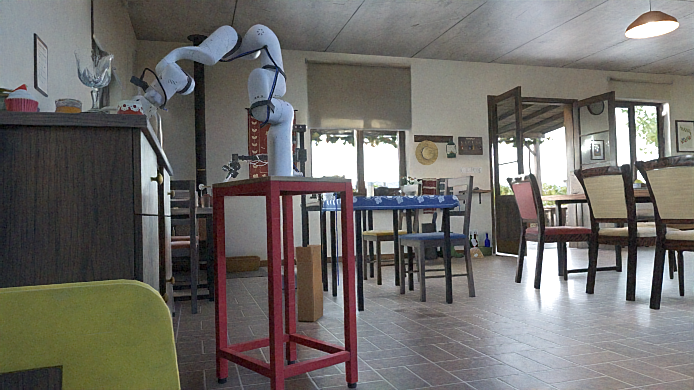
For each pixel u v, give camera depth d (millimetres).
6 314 251
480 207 7332
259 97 1855
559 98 7775
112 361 263
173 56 1793
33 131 1170
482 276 4886
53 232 1175
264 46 1919
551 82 7755
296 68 6625
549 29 6126
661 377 1892
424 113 7128
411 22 5773
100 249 1202
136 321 273
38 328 254
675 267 4824
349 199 1888
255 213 6411
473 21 5796
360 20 5669
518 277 4377
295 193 2131
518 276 4377
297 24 5736
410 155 7045
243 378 2018
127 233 1220
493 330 2699
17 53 1905
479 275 4966
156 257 1650
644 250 7182
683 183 2924
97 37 3425
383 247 6886
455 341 2495
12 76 1847
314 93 6665
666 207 3066
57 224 1178
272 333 1665
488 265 5827
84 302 266
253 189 1758
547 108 10043
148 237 1383
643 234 3436
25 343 250
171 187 3371
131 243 1222
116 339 267
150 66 6112
